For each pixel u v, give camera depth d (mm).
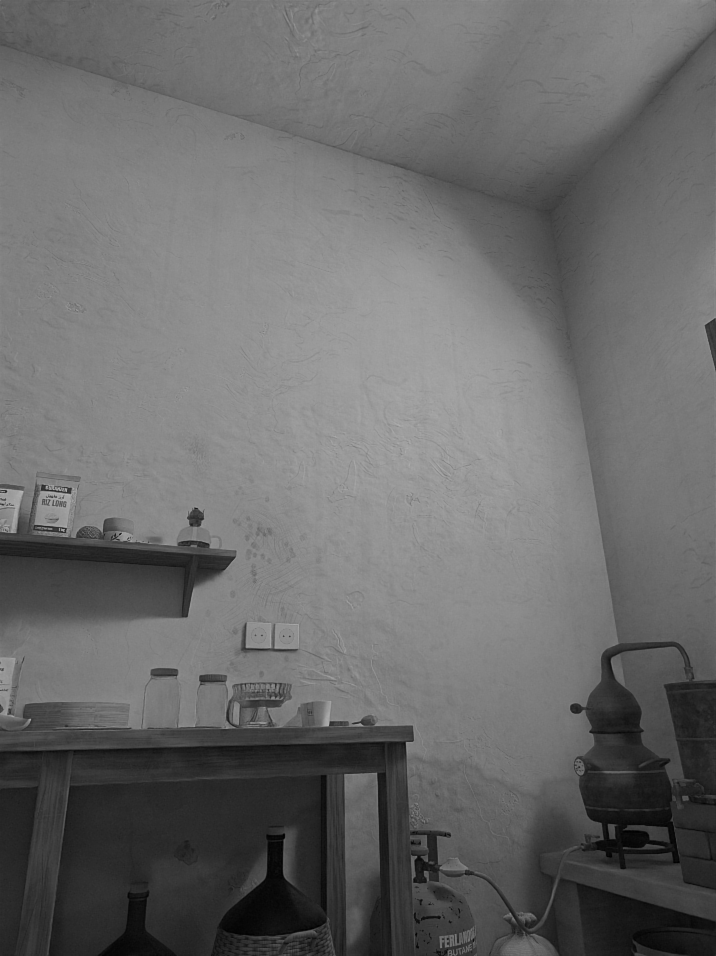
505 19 2565
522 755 2388
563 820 2360
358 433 2605
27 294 2301
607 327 3004
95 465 2184
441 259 3109
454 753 2296
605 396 2963
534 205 3472
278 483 2404
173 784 1946
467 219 3272
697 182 2613
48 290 2335
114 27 2563
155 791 1923
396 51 2676
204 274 2597
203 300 2554
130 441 2255
